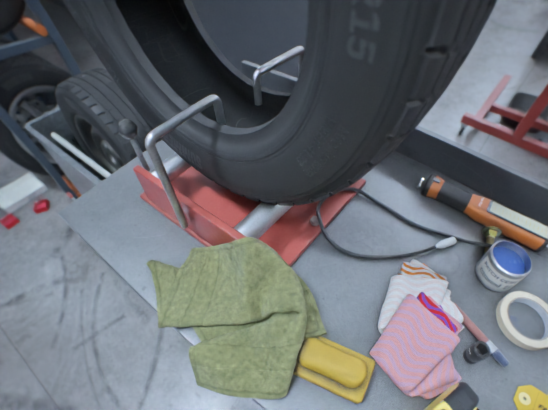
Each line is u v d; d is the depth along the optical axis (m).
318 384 0.445
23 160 1.620
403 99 0.242
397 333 0.462
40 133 1.348
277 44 2.213
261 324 0.476
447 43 0.211
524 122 1.861
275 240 0.584
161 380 1.304
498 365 0.465
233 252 0.498
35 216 1.826
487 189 0.647
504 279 0.497
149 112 0.516
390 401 0.443
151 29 0.554
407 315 0.472
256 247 0.468
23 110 1.703
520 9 3.580
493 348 0.465
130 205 0.656
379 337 0.495
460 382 0.410
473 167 0.635
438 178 0.631
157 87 0.480
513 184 0.601
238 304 0.500
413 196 0.659
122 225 0.626
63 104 1.097
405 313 0.473
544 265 0.563
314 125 0.310
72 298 1.516
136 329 1.428
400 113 0.254
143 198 0.651
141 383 1.295
